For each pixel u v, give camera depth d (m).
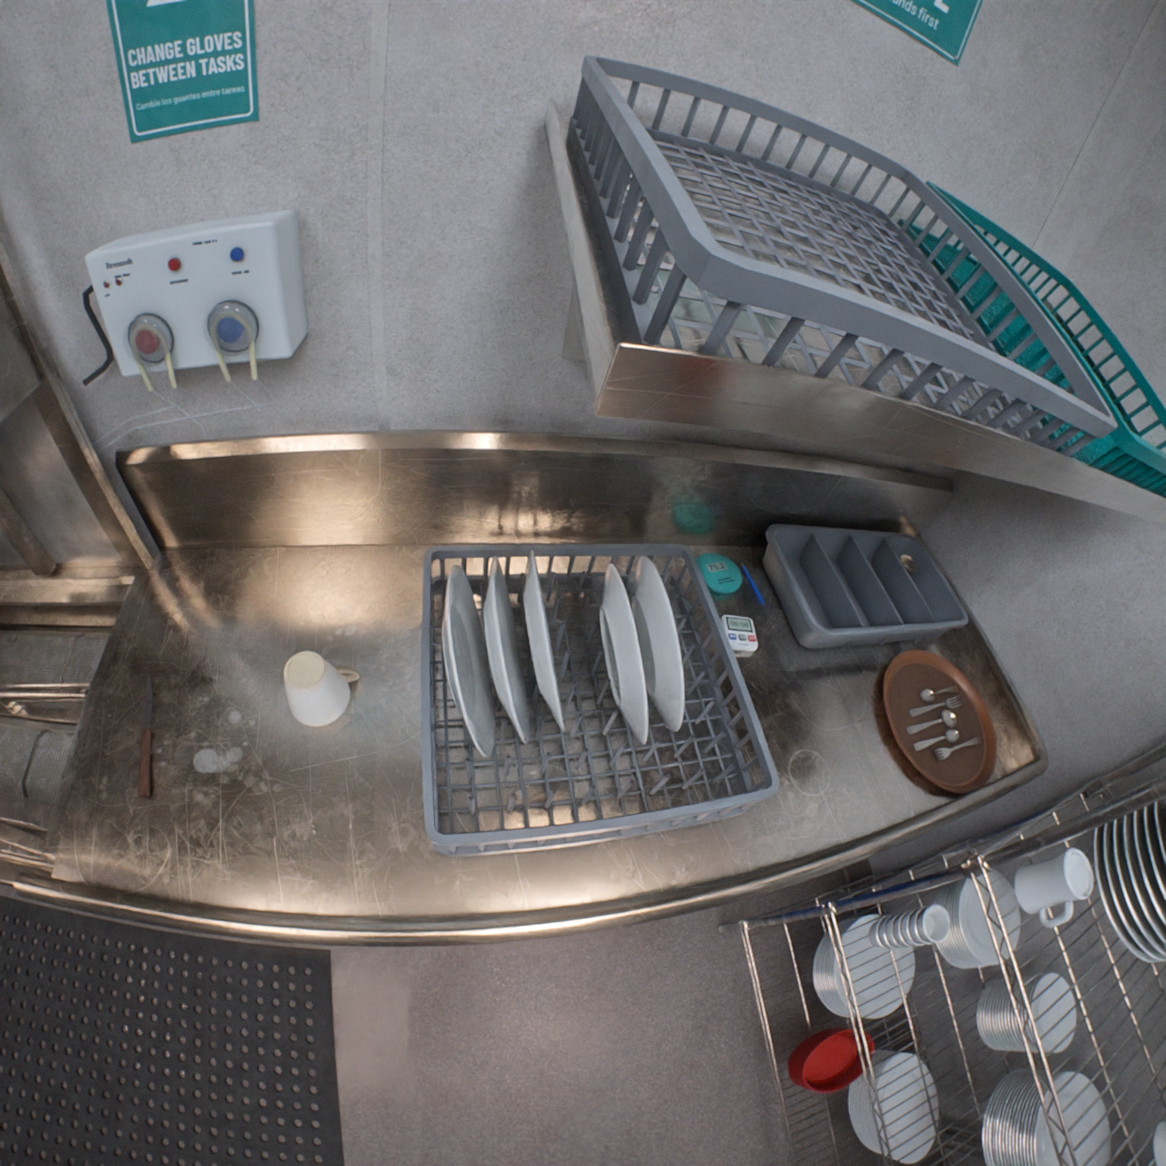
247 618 0.808
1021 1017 0.533
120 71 0.287
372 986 1.055
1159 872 0.353
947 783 0.779
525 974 1.154
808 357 0.312
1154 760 0.512
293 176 0.473
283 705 0.719
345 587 0.891
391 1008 1.024
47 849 0.457
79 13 0.219
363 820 0.632
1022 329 0.400
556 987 1.139
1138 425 0.575
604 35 0.392
